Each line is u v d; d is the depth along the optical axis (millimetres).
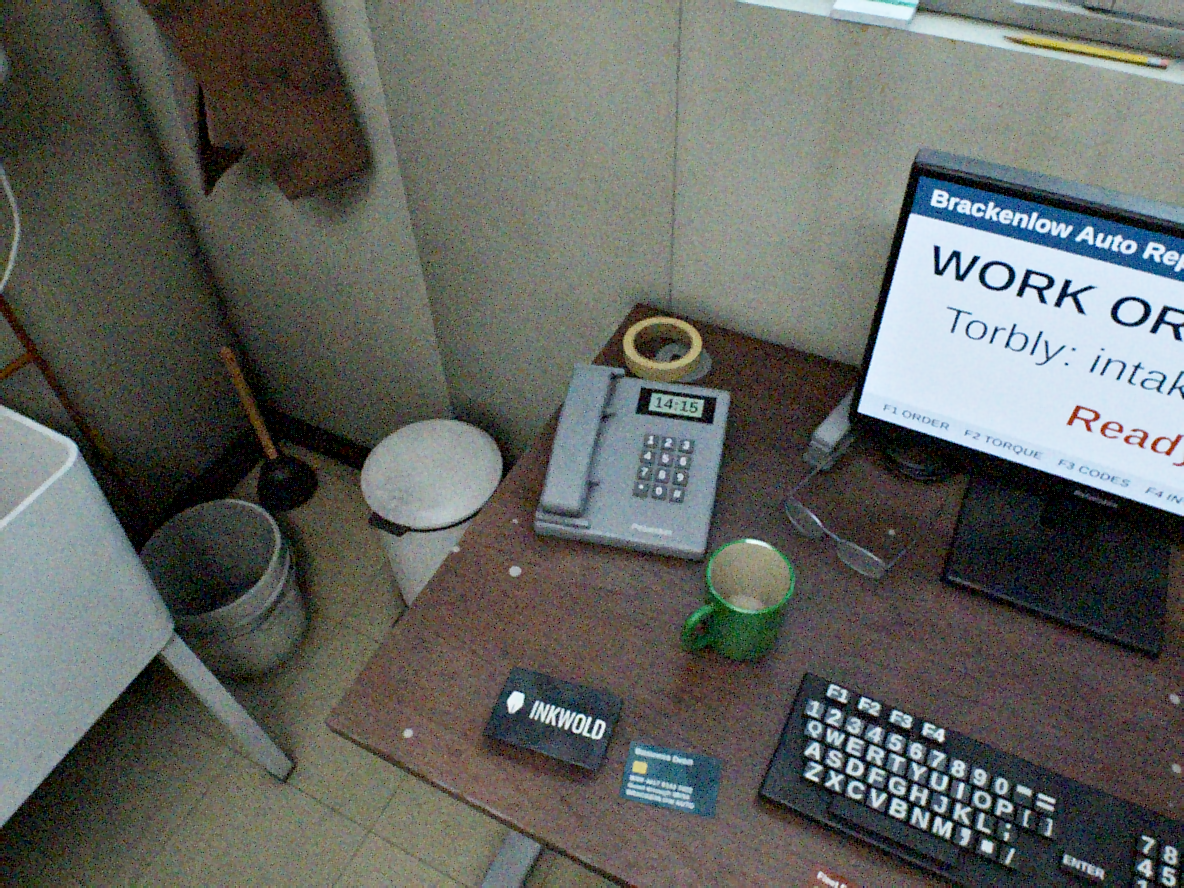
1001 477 972
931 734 765
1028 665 829
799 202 1001
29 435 928
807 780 746
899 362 829
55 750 985
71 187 1382
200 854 1420
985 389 804
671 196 1079
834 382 1104
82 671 983
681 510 932
